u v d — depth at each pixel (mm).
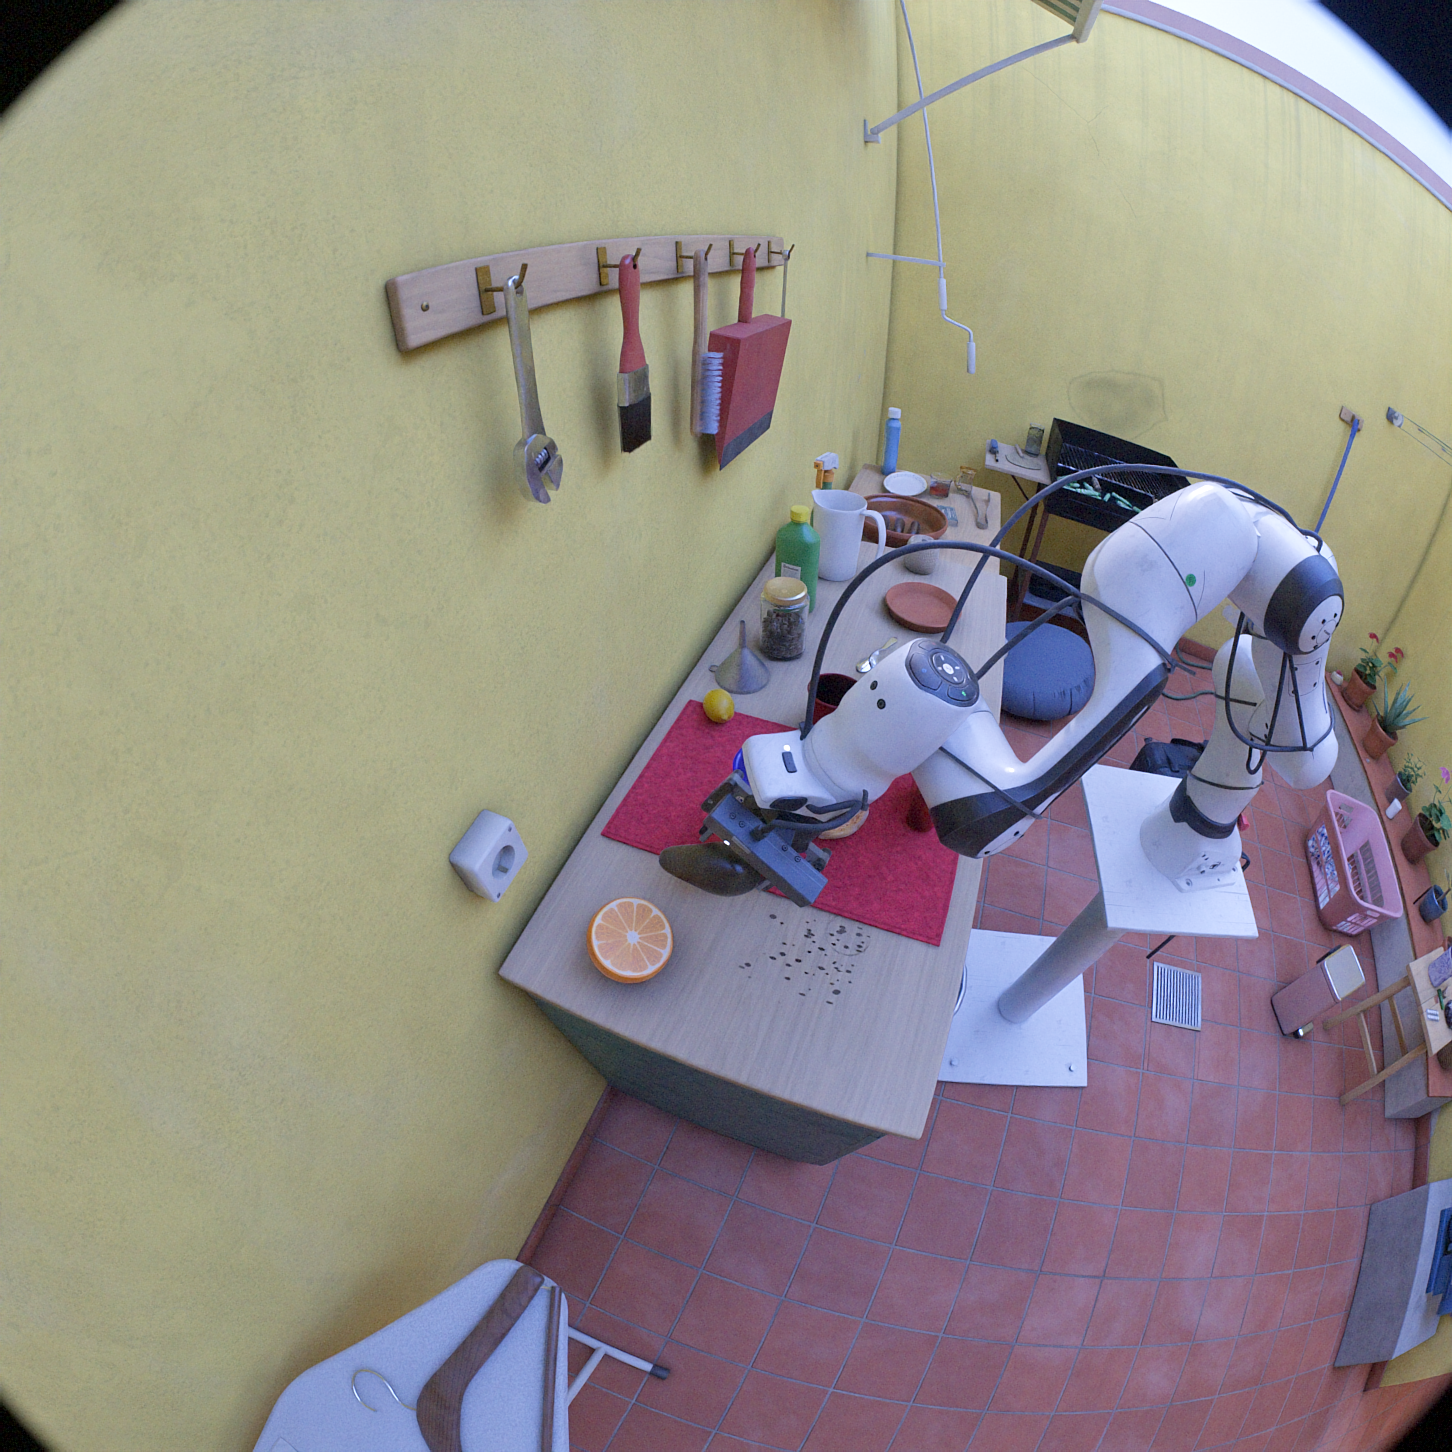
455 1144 690
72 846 202
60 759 189
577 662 722
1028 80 972
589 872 789
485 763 602
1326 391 1241
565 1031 903
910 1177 1166
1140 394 1783
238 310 203
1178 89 656
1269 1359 486
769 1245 1079
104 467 171
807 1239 1085
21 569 140
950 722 443
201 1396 177
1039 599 2319
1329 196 578
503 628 569
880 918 726
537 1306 413
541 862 767
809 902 534
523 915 754
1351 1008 1068
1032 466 1991
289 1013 395
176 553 237
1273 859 1644
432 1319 386
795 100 668
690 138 497
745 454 1035
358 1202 493
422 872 543
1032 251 1569
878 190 1366
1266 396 1450
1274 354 1301
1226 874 785
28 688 161
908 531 1595
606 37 287
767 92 580
